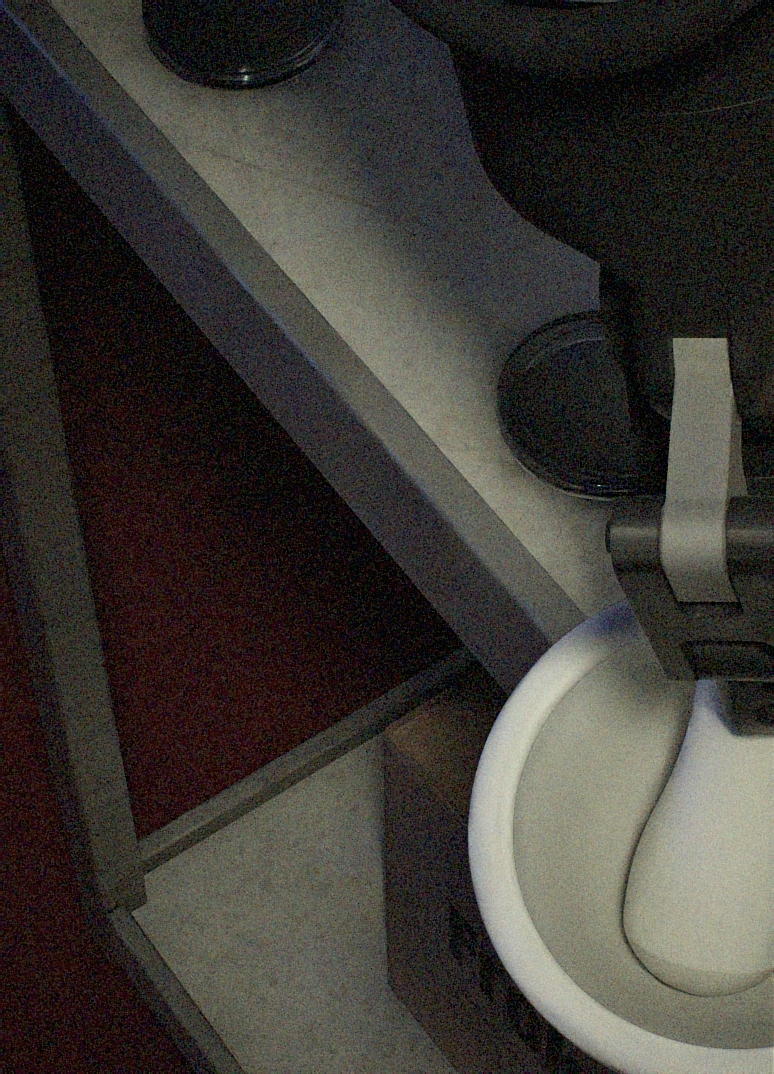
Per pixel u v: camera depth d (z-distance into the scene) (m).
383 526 0.658
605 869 0.538
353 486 0.662
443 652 1.558
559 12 0.349
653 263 0.392
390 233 0.685
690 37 0.333
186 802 1.505
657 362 0.403
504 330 0.667
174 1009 1.233
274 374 0.672
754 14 0.357
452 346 0.665
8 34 0.721
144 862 1.277
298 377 0.658
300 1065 1.231
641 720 0.539
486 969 1.107
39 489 0.990
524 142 0.388
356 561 1.594
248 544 1.601
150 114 0.709
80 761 1.147
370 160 0.699
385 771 1.087
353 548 1.599
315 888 1.282
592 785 0.538
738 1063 0.485
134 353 1.682
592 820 0.538
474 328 0.668
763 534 0.392
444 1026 1.205
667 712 0.540
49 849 1.489
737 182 0.378
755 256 0.389
